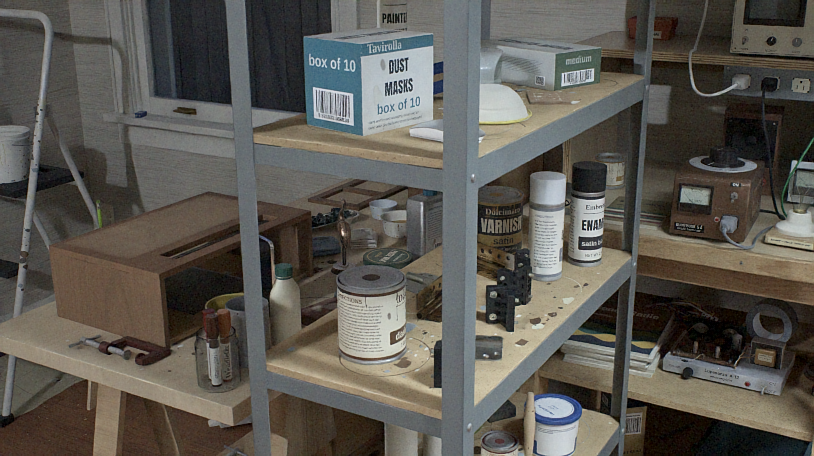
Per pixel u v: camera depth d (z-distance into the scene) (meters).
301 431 1.834
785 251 1.899
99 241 1.892
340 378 1.438
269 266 1.862
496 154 1.287
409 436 1.810
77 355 1.749
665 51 2.153
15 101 3.455
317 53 1.384
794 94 2.040
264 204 2.124
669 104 2.560
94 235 1.927
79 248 1.853
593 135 2.465
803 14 1.976
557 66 1.679
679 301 2.579
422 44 1.410
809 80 2.018
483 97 1.439
